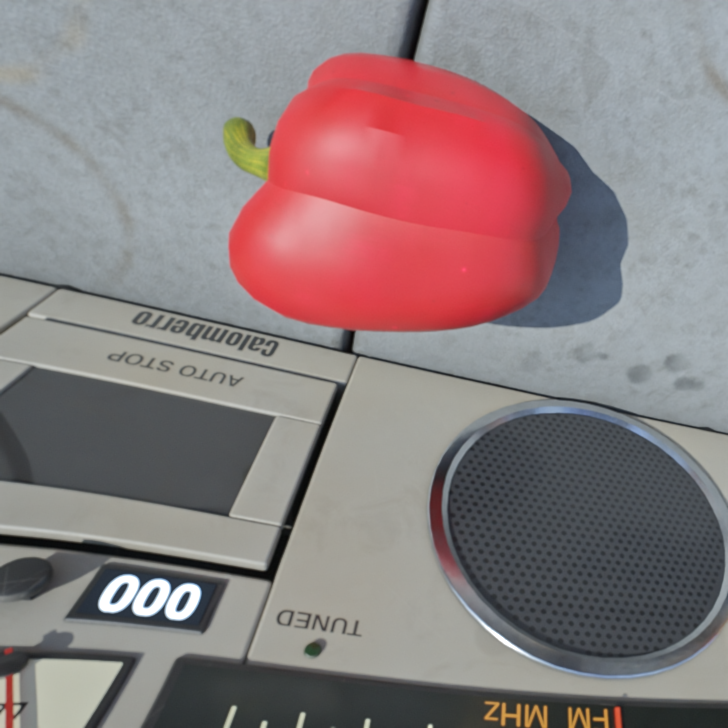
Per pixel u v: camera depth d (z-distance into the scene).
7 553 0.136
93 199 0.188
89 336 0.190
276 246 0.131
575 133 0.191
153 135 0.176
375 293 0.141
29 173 0.180
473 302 0.152
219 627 0.142
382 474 0.198
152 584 0.142
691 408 0.277
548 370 0.256
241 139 0.162
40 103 0.167
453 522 0.194
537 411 0.248
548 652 0.169
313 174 0.128
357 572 0.168
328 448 0.197
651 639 0.186
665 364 0.259
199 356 0.202
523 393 0.255
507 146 0.140
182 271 0.209
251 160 0.156
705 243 0.222
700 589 0.208
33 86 0.164
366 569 0.170
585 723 0.157
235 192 0.192
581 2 0.165
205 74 0.167
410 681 0.150
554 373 0.257
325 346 0.237
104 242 0.198
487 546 0.191
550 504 0.214
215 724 0.125
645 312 0.240
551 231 0.168
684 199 0.210
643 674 0.174
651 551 0.214
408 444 0.212
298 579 0.160
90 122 0.172
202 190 0.190
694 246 0.223
